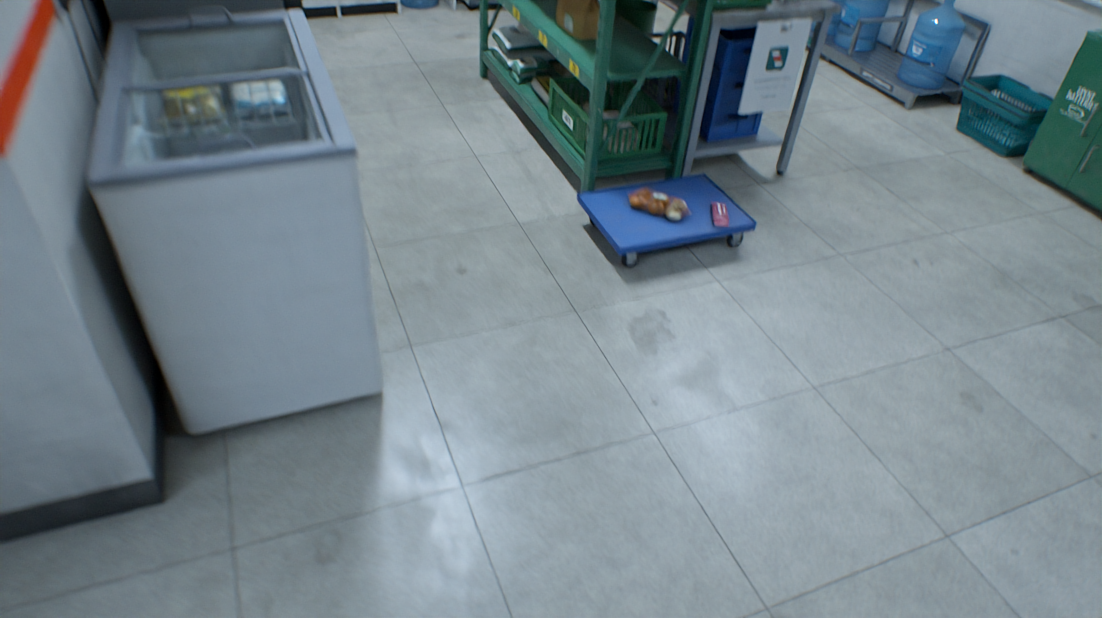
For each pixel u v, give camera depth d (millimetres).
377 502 1959
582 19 3091
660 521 1968
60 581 1726
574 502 1998
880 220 3244
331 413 2189
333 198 1750
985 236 3198
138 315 2071
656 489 2048
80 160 1767
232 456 2044
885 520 2011
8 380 1527
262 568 1790
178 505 1911
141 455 1786
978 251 3100
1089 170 3377
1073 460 2219
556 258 2868
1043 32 3786
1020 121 3649
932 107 4279
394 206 3086
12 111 1334
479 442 2139
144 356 2040
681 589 1817
